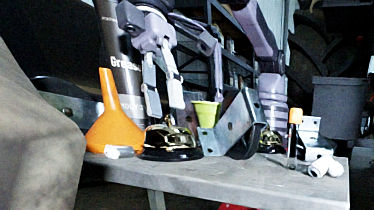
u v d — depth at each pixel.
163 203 0.629
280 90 0.823
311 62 2.016
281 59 0.787
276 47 0.744
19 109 0.056
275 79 0.803
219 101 0.864
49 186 0.062
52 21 1.227
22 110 0.056
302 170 0.278
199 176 0.207
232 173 0.230
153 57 0.287
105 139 0.278
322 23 1.925
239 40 3.427
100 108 0.365
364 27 1.224
